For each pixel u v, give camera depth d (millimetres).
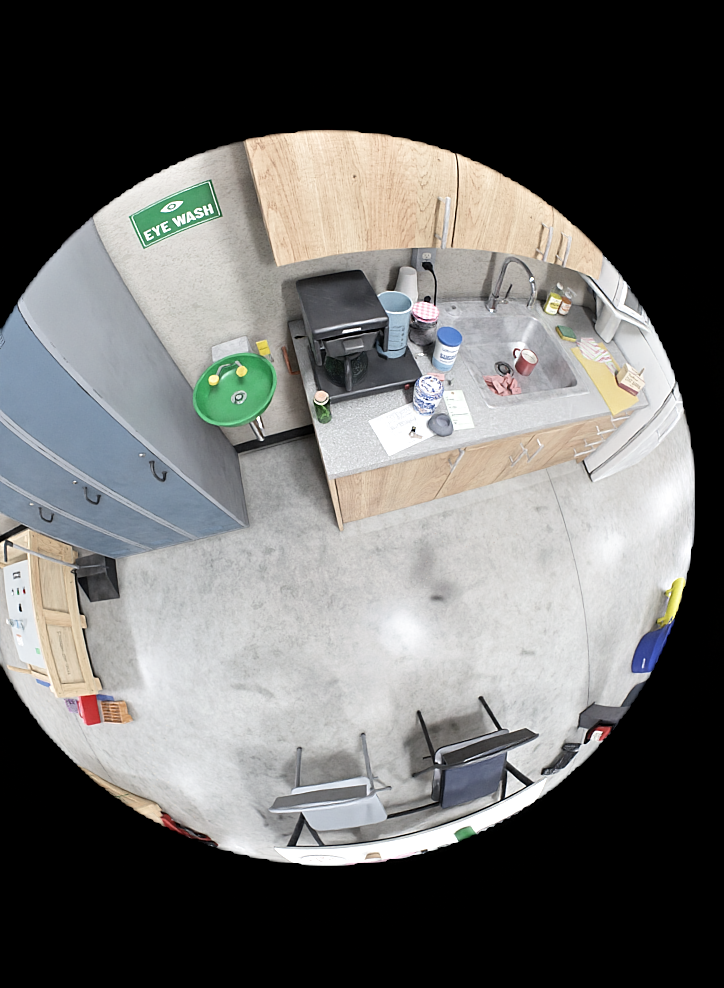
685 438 1811
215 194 584
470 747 941
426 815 1278
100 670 1715
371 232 583
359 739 1537
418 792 1370
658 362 760
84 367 589
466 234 586
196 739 1569
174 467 1086
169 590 1857
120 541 1615
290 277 1001
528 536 1786
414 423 1037
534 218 462
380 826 1279
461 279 1103
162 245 704
